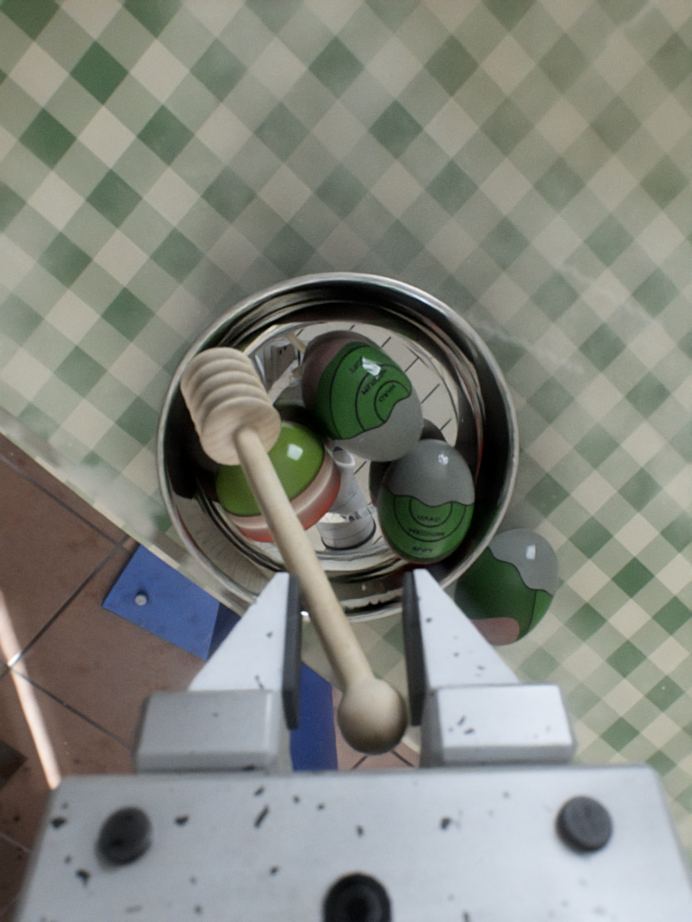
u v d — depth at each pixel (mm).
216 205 316
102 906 77
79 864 80
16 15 289
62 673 1211
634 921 75
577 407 356
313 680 766
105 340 328
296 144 312
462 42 306
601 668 400
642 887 78
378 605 343
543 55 310
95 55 296
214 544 338
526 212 327
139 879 79
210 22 296
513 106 314
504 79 311
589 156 323
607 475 367
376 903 76
